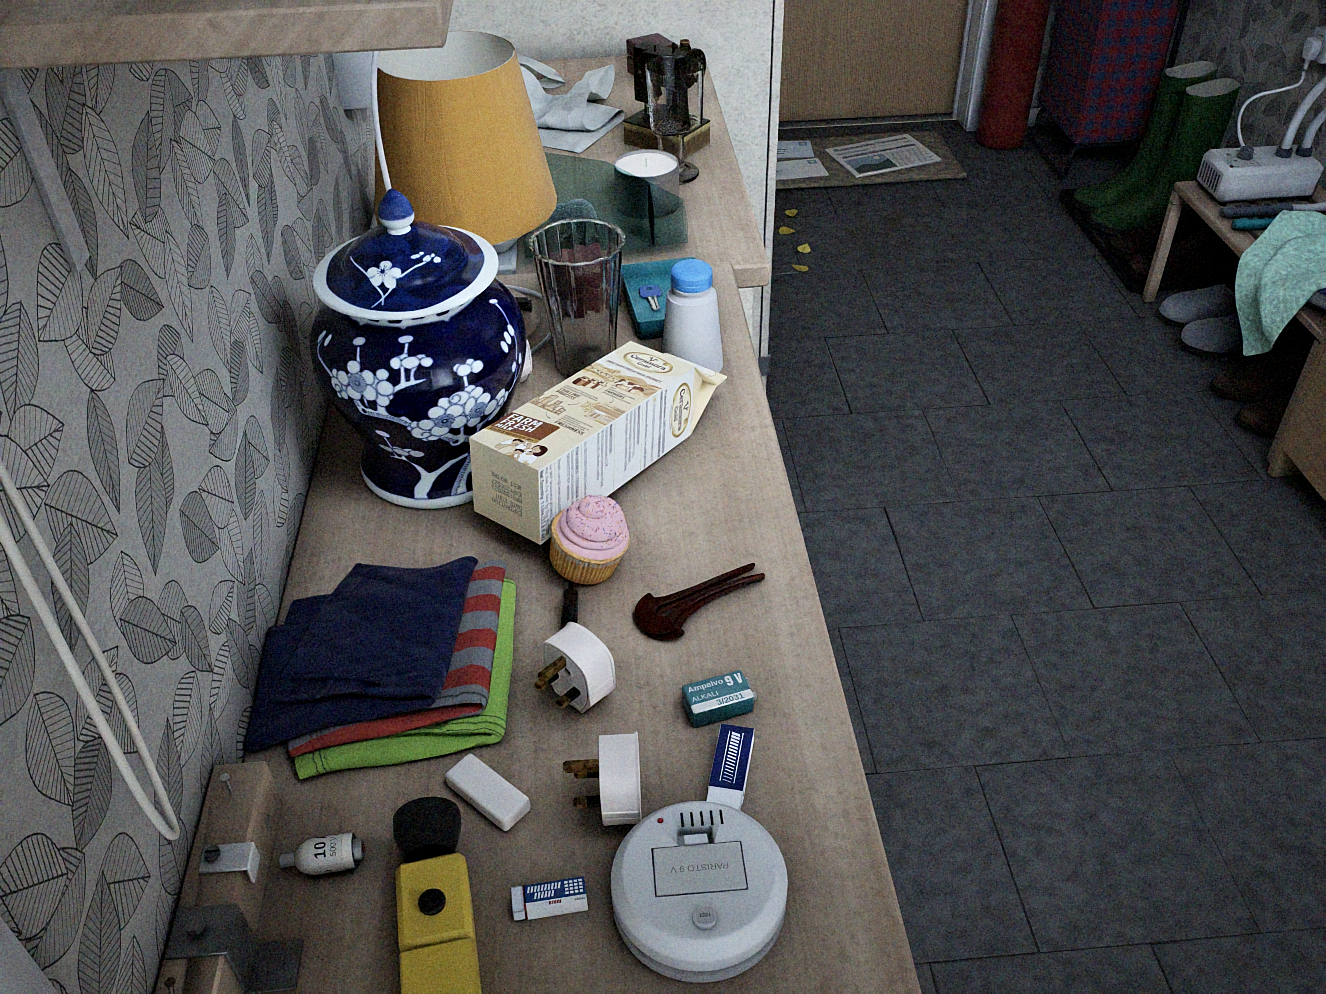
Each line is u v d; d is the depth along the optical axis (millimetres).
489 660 810
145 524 646
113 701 589
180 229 733
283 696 803
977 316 2714
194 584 715
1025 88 3298
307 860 697
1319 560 2063
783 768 764
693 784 756
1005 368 2547
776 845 690
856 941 670
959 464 2294
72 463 562
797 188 3253
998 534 2133
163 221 705
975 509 2188
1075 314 2711
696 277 1049
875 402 2461
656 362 1004
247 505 831
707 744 780
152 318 677
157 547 661
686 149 1536
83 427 577
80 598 561
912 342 2635
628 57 1773
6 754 484
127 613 614
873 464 2299
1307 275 2146
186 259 740
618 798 700
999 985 1481
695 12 1832
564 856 717
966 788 1711
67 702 540
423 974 635
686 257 1252
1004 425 2388
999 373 2533
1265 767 1728
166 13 435
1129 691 1844
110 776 580
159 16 434
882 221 3087
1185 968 1493
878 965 659
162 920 632
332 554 933
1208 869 1601
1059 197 3156
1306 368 2133
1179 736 1775
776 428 2396
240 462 822
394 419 891
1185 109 2819
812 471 2286
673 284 1063
